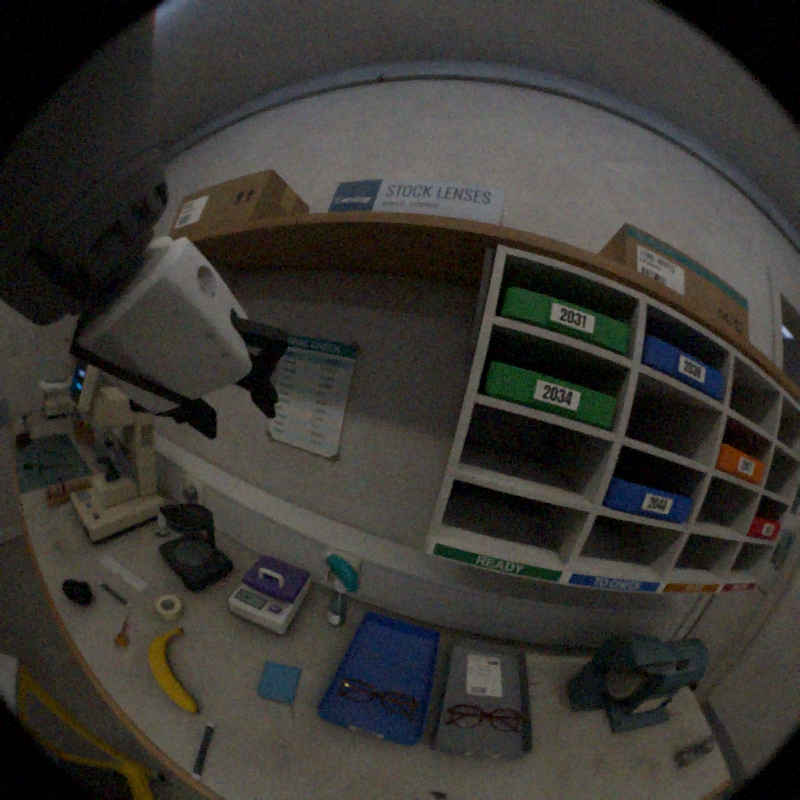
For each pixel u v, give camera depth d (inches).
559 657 18.07
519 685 15.04
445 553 13.18
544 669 16.78
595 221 18.17
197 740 5.52
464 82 17.26
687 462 10.17
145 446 21.38
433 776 7.57
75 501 14.51
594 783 4.75
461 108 18.38
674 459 10.37
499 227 12.30
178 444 31.19
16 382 18.70
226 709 8.65
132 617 10.76
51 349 28.52
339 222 14.03
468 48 13.42
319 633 17.91
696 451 11.21
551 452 19.98
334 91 20.44
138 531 19.24
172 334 4.33
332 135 21.74
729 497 11.60
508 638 20.53
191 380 5.72
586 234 18.65
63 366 33.77
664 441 14.77
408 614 22.13
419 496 24.67
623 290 10.08
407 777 7.41
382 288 23.14
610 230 17.96
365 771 7.49
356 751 8.82
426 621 21.88
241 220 16.66
